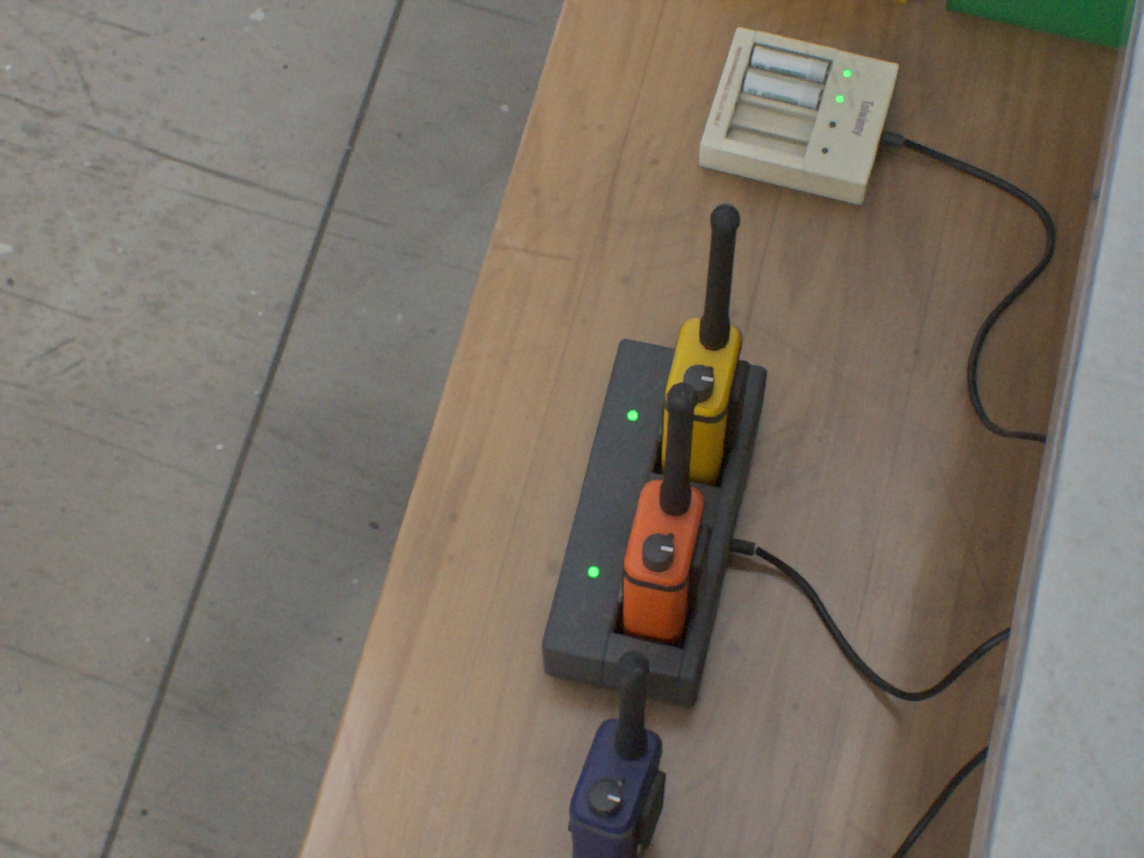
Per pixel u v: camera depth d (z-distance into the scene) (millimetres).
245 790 2163
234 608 2242
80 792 2166
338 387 2342
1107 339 904
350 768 1247
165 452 2315
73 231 2428
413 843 1228
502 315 1363
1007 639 1270
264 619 2236
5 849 2145
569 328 1359
